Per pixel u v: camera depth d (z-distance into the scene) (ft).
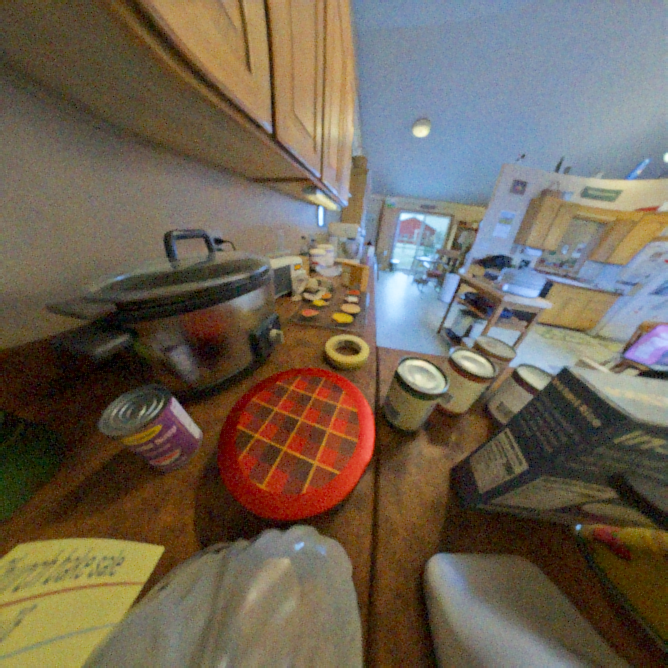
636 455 0.258
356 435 0.622
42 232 0.728
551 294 8.536
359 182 7.450
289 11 0.912
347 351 1.444
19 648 0.333
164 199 1.283
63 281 0.820
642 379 0.315
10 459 0.463
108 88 0.638
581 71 5.532
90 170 0.835
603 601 0.403
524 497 0.435
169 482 0.584
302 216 4.079
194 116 0.830
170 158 1.236
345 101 2.449
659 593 0.373
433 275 12.949
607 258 7.663
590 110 6.403
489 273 5.772
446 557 0.426
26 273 0.705
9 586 0.377
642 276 7.018
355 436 0.618
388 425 0.899
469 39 5.160
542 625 0.276
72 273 0.851
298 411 0.691
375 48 5.770
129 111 0.756
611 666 0.256
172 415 0.586
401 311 9.821
